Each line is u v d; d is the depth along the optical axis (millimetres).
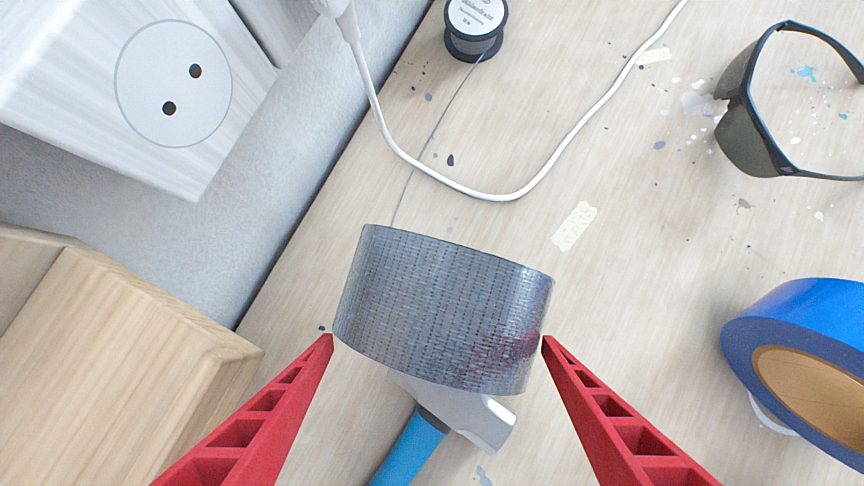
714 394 290
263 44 170
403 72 364
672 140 334
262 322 323
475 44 346
